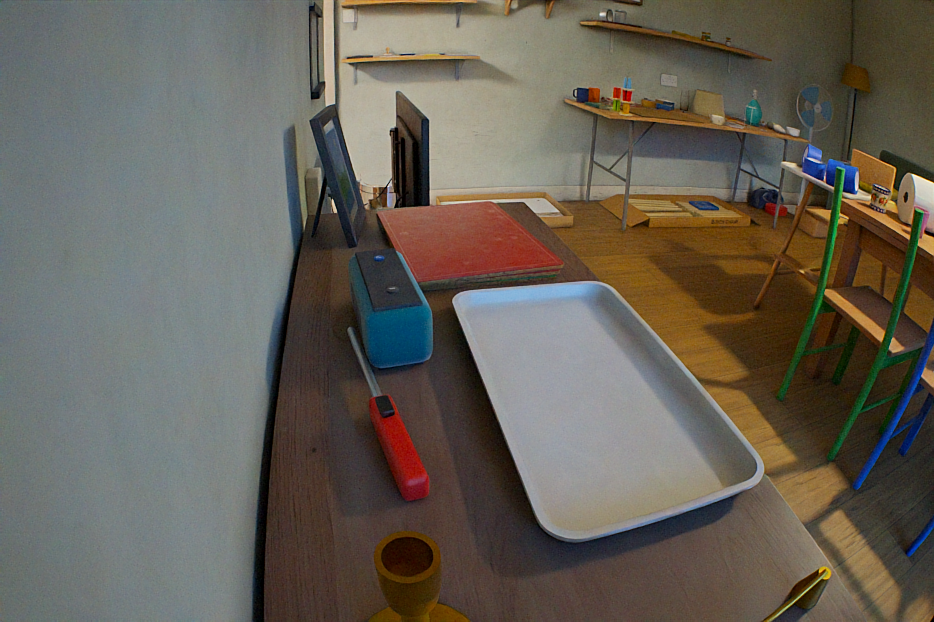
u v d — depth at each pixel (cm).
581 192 365.4
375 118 315.1
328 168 74.2
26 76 9.9
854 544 102.9
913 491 112.9
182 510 21.6
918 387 104.6
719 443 41.9
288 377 51.5
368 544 34.2
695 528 34.3
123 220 18.7
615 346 56.6
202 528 23.9
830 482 127.0
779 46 332.1
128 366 18.4
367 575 31.7
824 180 175.5
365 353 55.7
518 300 64.7
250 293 45.5
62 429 12.3
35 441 10.6
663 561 31.9
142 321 20.5
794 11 317.0
